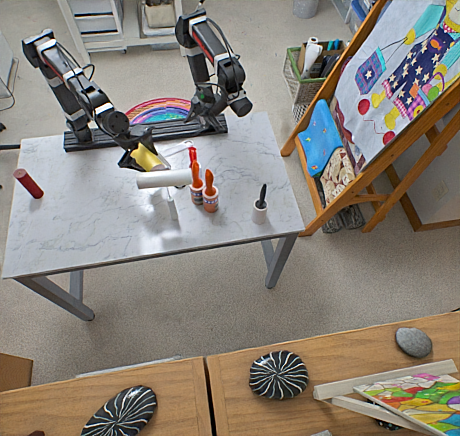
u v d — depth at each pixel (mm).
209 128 1136
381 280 1917
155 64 2766
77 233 1185
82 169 1320
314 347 577
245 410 528
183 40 1116
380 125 1460
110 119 941
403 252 2007
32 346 1689
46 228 1190
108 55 2803
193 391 539
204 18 1056
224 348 1713
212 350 1706
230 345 1721
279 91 2655
